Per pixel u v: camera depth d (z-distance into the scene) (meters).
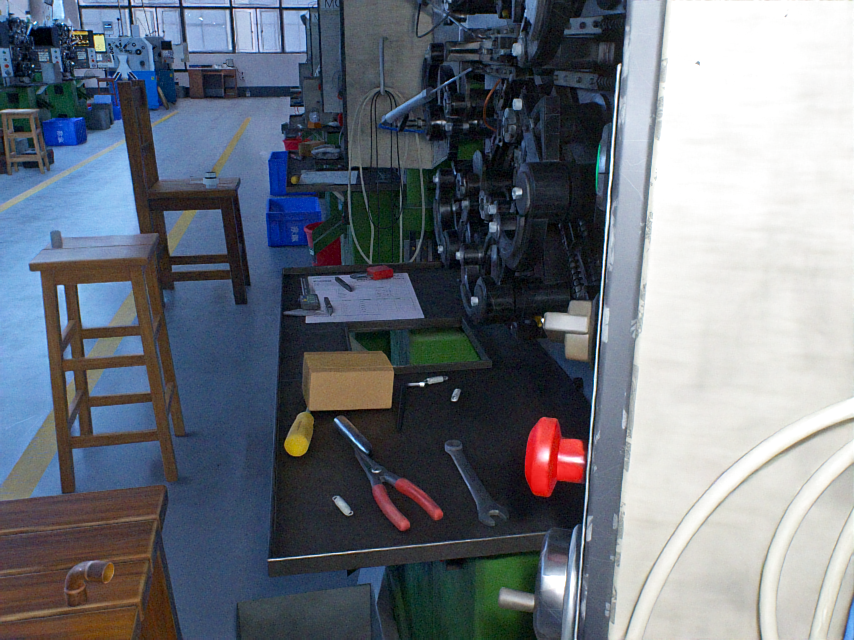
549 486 0.386
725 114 0.259
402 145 2.211
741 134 0.260
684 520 0.276
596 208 0.640
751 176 0.263
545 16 0.760
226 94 20.614
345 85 2.189
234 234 3.880
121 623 0.933
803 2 0.243
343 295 1.518
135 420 2.758
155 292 2.451
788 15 0.245
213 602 1.853
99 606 0.966
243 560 2.005
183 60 18.258
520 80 1.215
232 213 3.846
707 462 0.299
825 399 0.279
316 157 3.387
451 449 0.924
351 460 0.911
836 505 0.291
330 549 0.749
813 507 0.293
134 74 16.052
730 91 0.256
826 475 0.267
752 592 0.311
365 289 1.556
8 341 3.500
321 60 4.086
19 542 1.087
